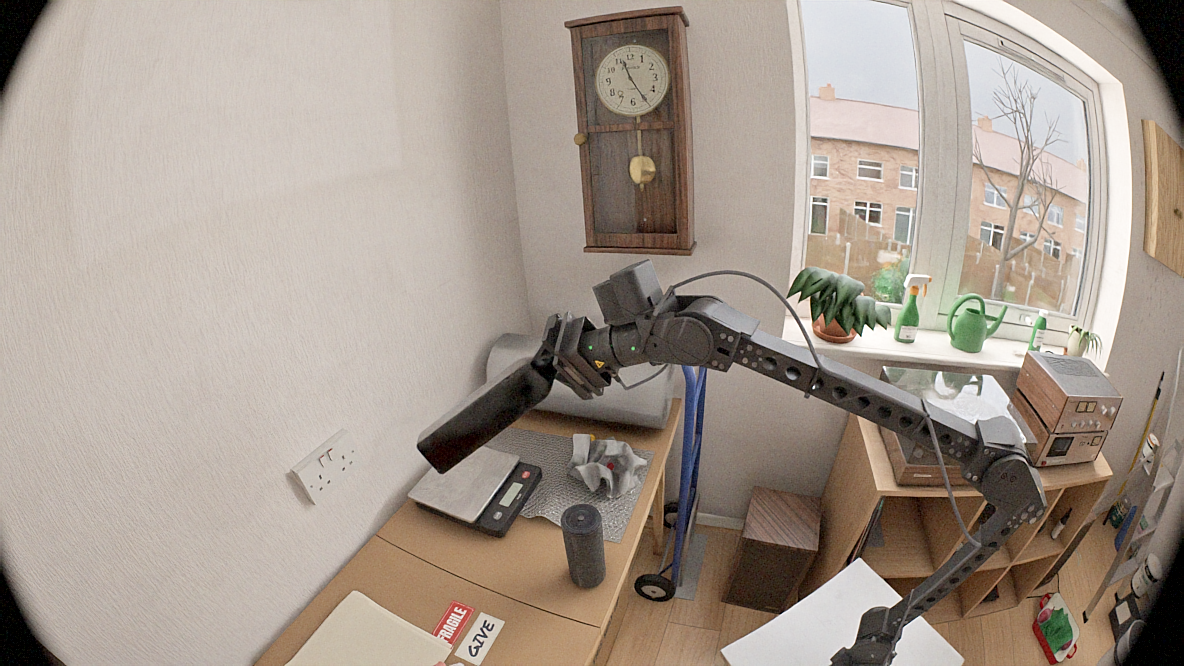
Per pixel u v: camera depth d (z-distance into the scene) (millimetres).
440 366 1022
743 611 1171
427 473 899
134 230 302
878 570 859
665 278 1221
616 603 1049
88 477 207
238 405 507
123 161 252
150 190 315
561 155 1175
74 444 191
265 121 484
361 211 731
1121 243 431
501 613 608
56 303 170
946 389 986
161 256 357
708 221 1103
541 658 525
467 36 919
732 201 1054
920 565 816
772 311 1136
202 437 437
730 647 591
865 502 809
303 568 603
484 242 1154
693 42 901
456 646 539
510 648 542
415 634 551
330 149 629
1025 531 625
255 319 536
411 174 846
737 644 594
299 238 604
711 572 1354
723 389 1300
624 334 485
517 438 1088
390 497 859
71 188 164
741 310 1172
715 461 1429
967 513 703
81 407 216
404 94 772
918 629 484
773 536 1033
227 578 431
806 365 372
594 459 934
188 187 381
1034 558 585
